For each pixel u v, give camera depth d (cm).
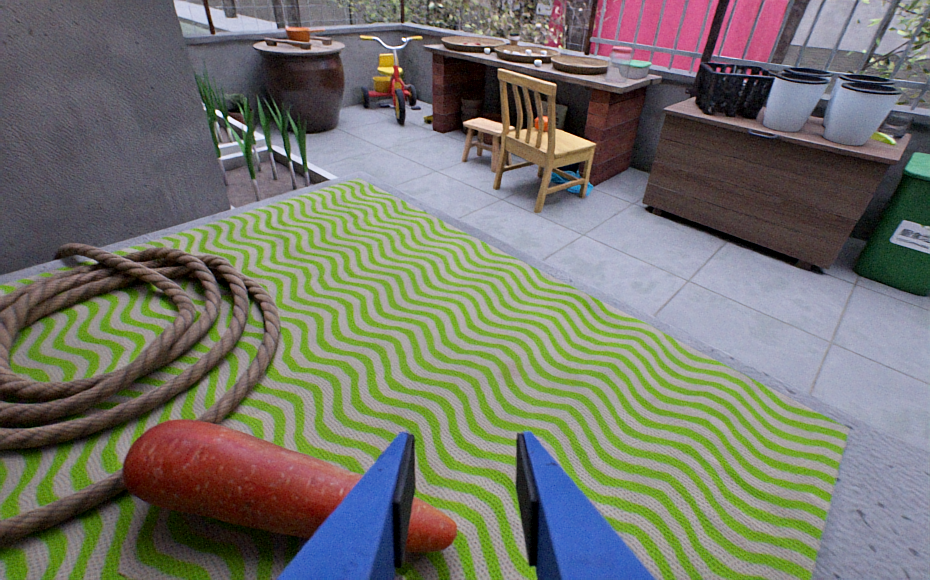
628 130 262.7
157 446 20.5
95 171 70.0
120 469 22.9
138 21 66.5
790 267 196.0
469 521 22.4
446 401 28.6
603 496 23.8
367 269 40.4
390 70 347.9
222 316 34.3
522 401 28.9
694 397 29.7
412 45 382.6
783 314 168.1
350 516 10.2
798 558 21.7
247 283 36.2
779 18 440.7
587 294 38.7
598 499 23.7
